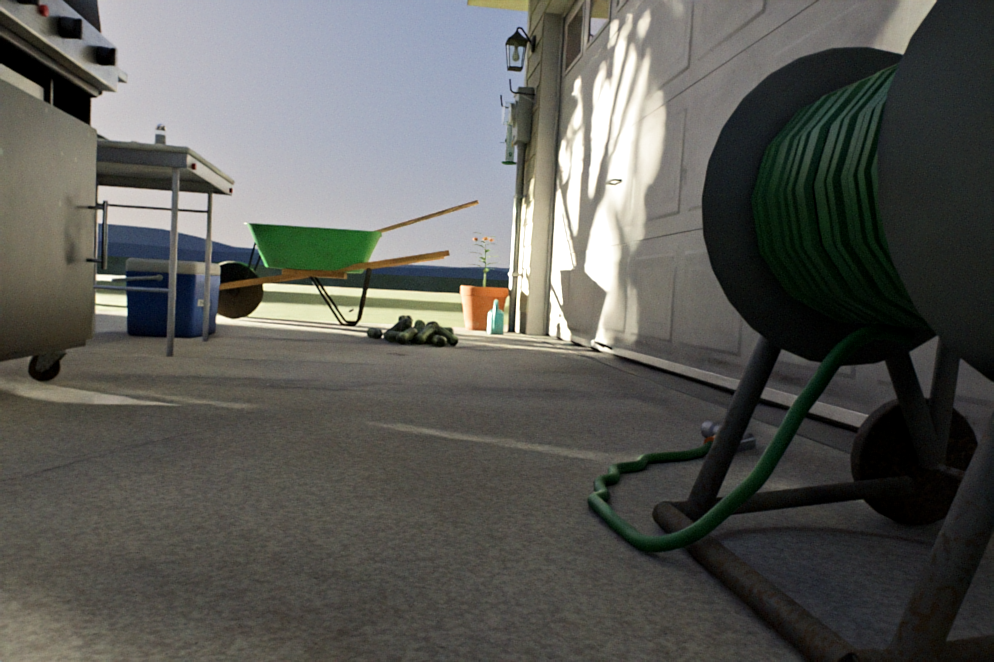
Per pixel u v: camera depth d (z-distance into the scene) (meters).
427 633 0.638
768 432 1.749
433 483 1.126
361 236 5.118
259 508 0.961
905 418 1.015
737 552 0.890
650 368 3.224
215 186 2.977
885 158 0.595
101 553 0.784
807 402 0.806
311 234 5.079
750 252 0.937
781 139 0.895
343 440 1.402
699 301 2.708
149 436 1.353
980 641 0.591
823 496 0.992
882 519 1.070
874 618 0.724
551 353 3.758
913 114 0.595
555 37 5.252
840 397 1.854
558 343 4.573
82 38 1.762
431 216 5.298
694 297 2.754
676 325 2.924
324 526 0.902
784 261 0.888
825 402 1.916
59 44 1.647
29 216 1.637
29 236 1.640
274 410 1.687
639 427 1.718
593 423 1.738
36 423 1.419
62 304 1.817
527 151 5.606
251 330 4.271
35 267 1.674
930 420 1.004
